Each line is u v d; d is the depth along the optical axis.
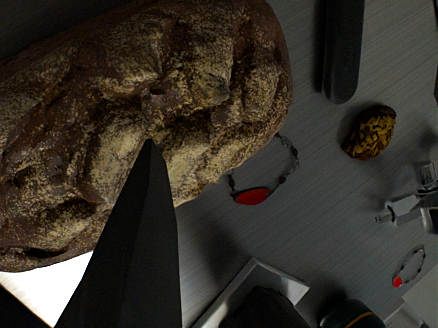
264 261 0.372
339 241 0.414
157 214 0.093
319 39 0.293
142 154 0.098
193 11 0.150
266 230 0.355
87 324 0.069
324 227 0.391
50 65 0.131
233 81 0.165
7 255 0.158
